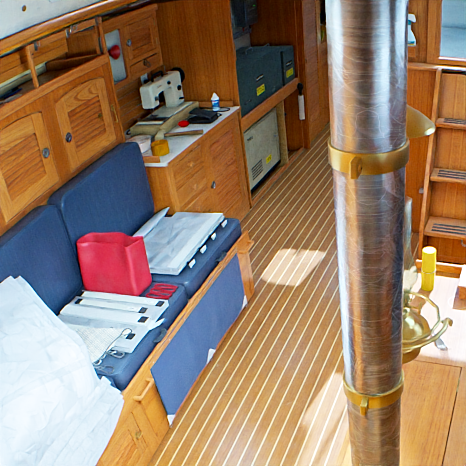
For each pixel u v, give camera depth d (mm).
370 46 462
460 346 1691
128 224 2641
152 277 2440
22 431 1395
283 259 3359
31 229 1996
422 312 1803
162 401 2291
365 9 438
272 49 3667
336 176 571
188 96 3316
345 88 494
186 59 3137
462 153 3027
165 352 2257
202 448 2345
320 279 3209
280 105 3982
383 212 585
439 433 1456
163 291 2340
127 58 2676
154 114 3072
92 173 2301
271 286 3162
